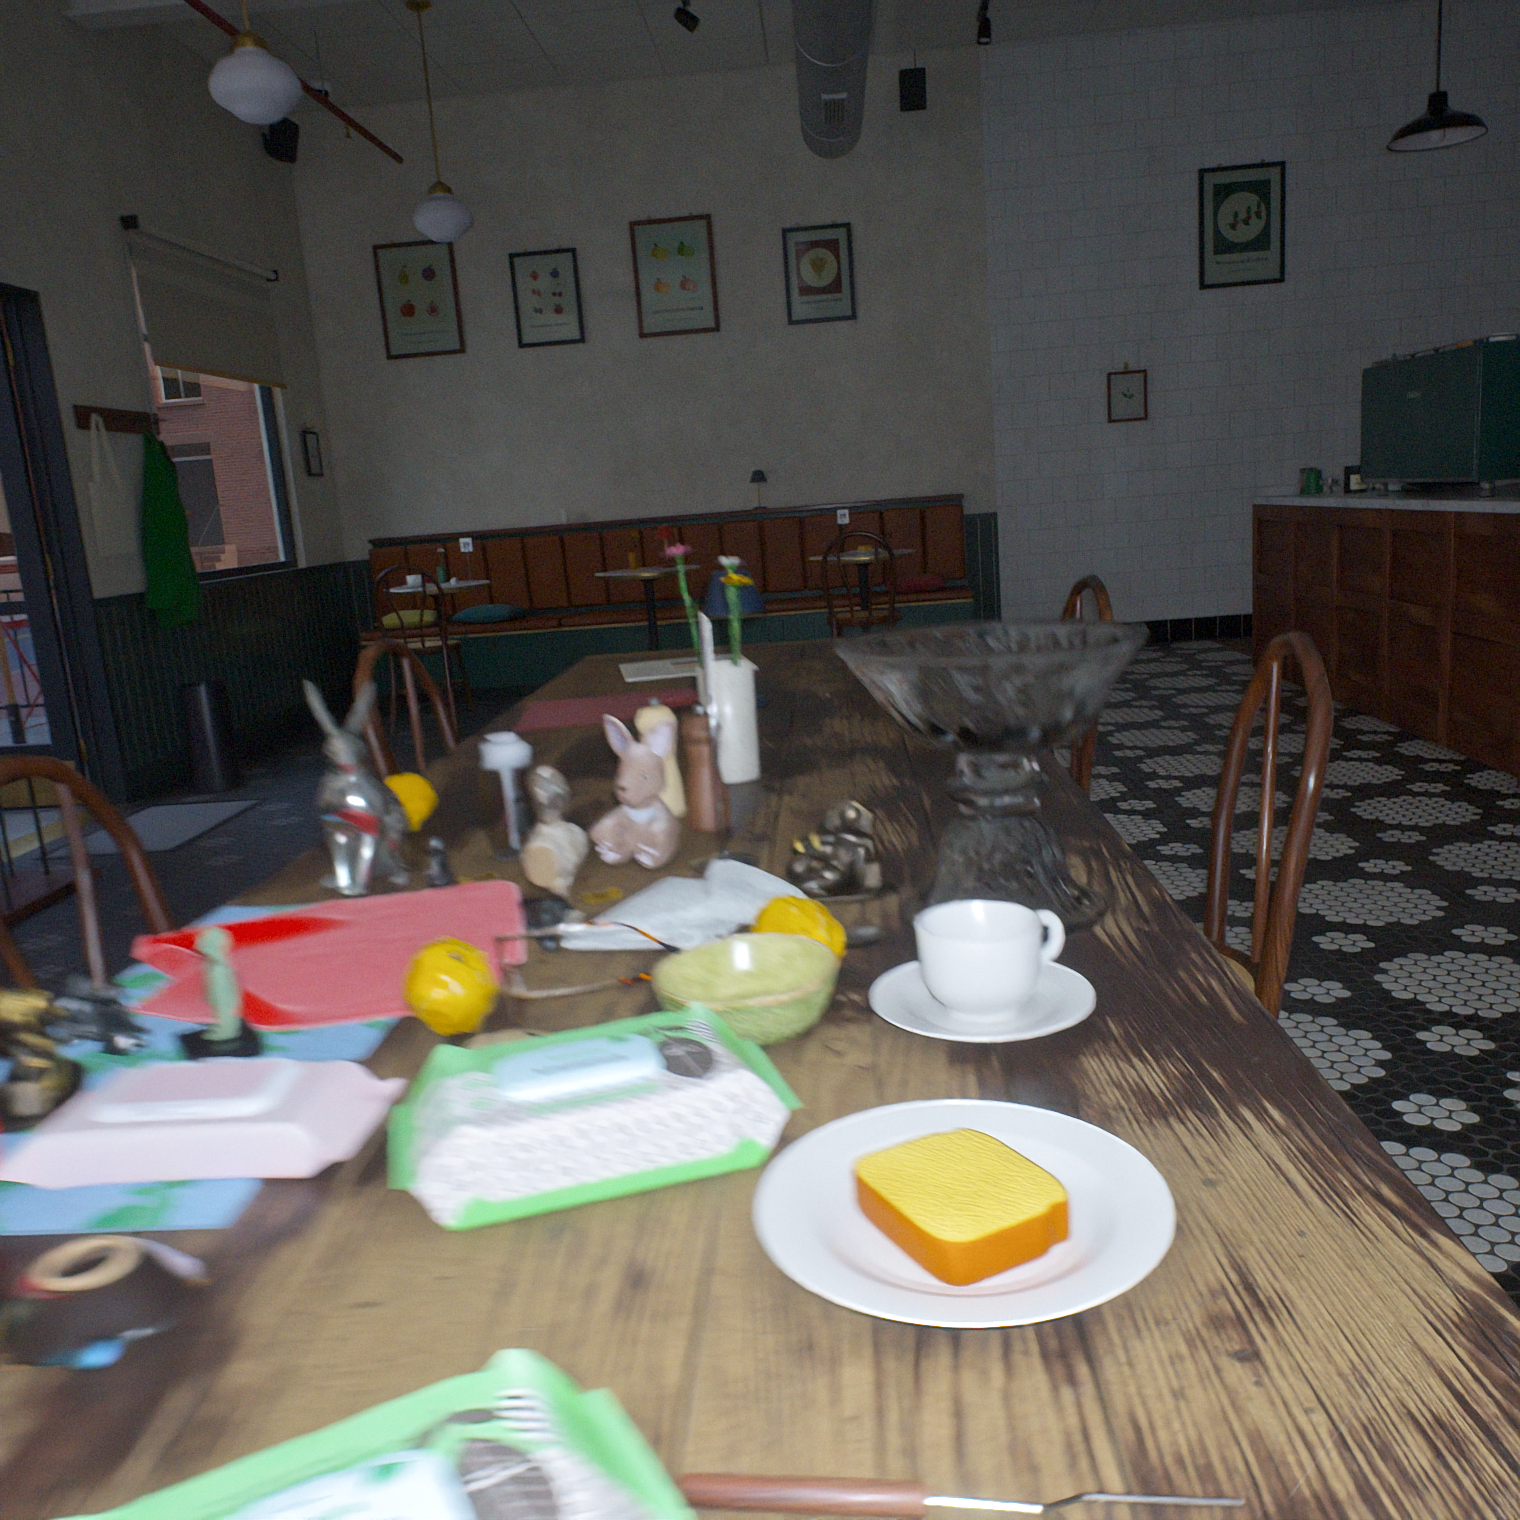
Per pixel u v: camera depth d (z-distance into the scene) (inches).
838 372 315.27
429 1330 23.32
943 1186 24.64
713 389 317.65
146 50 247.08
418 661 103.93
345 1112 30.47
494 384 320.16
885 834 53.97
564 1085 27.76
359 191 312.44
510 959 40.71
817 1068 32.64
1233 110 298.64
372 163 310.95
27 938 151.22
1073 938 40.36
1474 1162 80.96
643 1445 20.06
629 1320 23.16
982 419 315.77
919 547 315.62
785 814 58.62
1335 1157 26.72
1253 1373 20.61
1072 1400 20.30
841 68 225.75
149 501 231.94
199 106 267.27
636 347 316.55
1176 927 40.62
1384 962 113.38
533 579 322.32
